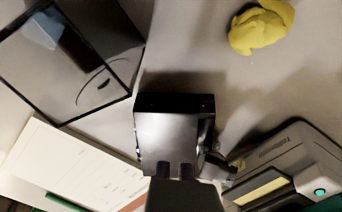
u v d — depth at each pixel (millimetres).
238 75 262
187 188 117
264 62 250
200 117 261
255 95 277
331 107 280
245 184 261
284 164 266
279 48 240
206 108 262
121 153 361
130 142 344
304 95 272
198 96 277
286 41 235
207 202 107
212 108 262
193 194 112
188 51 248
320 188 234
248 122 304
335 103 276
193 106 265
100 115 315
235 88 273
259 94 276
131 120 316
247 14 204
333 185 231
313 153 248
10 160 376
